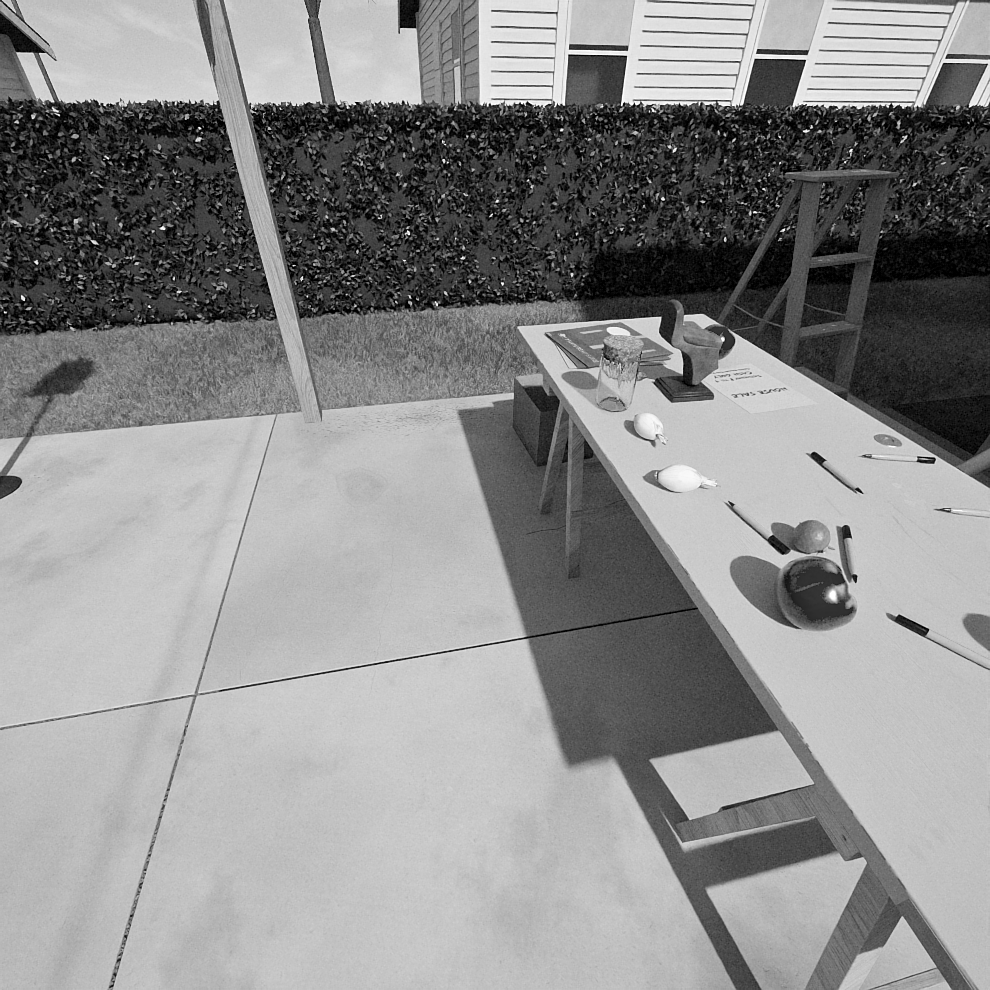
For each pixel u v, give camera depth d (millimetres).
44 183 3292
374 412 2841
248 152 1975
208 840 1179
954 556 883
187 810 1229
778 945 1034
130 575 1846
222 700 1457
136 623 1675
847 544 890
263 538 2007
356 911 1075
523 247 4152
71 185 3333
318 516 2116
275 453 2501
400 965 1008
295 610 1720
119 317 3881
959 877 514
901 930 1053
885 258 4849
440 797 1254
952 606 794
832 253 4693
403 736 1375
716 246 4478
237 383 3109
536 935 1045
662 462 1116
